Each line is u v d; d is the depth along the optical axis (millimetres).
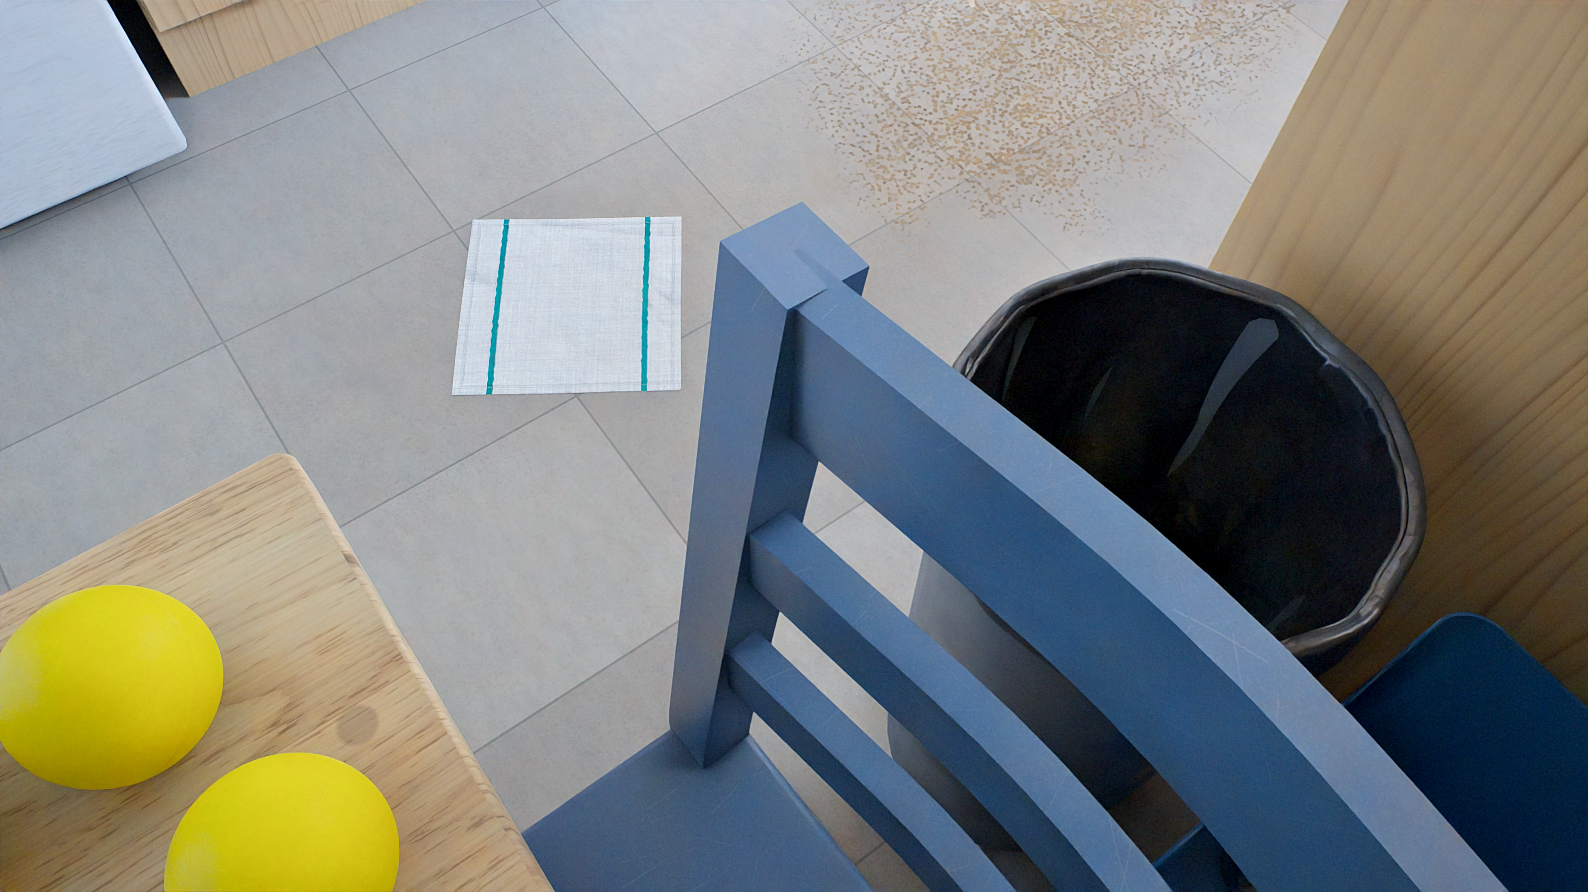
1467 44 638
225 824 331
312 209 1485
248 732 408
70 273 1423
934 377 350
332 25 1626
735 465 443
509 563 1248
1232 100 1634
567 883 656
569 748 1150
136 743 360
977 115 1604
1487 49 630
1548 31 599
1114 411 880
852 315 360
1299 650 624
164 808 394
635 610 1225
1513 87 629
